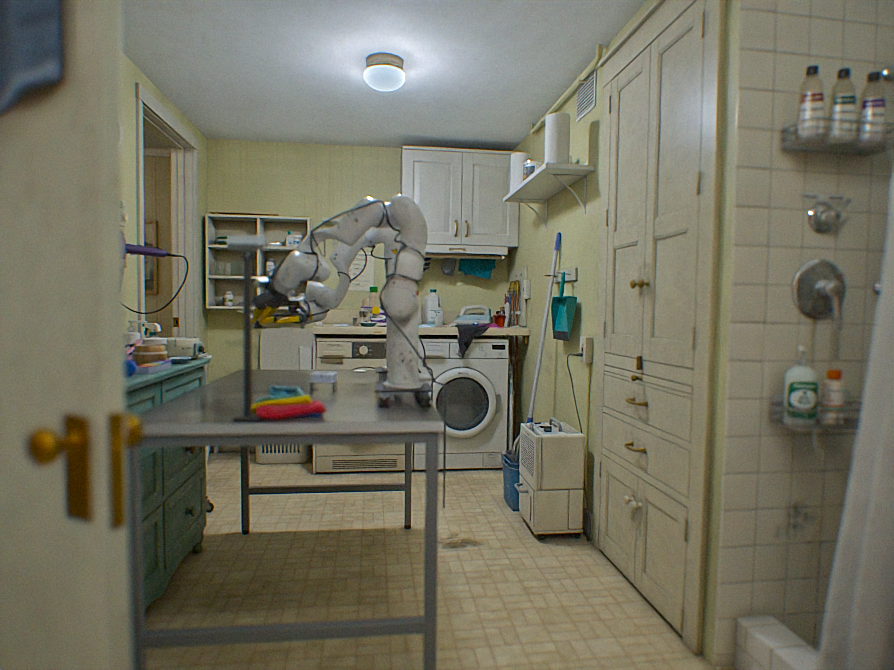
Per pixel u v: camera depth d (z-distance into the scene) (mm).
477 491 3278
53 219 848
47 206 852
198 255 3768
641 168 2107
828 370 1583
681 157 1846
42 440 787
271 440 1425
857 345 1669
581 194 2777
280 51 2574
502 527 2739
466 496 3187
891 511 1047
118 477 845
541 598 2064
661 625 1891
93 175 809
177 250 3630
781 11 1577
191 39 2461
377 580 2184
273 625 1473
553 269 3077
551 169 2603
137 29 2371
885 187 1654
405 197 1765
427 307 4042
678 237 1863
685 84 1821
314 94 3097
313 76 2854
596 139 2591
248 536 2581
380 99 3162
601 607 2005
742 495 1642
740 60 1569
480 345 3653
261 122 3580
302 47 2532
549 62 2655
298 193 4043
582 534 2664
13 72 832
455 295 4244
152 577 1827
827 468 1678
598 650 1748
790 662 1446
